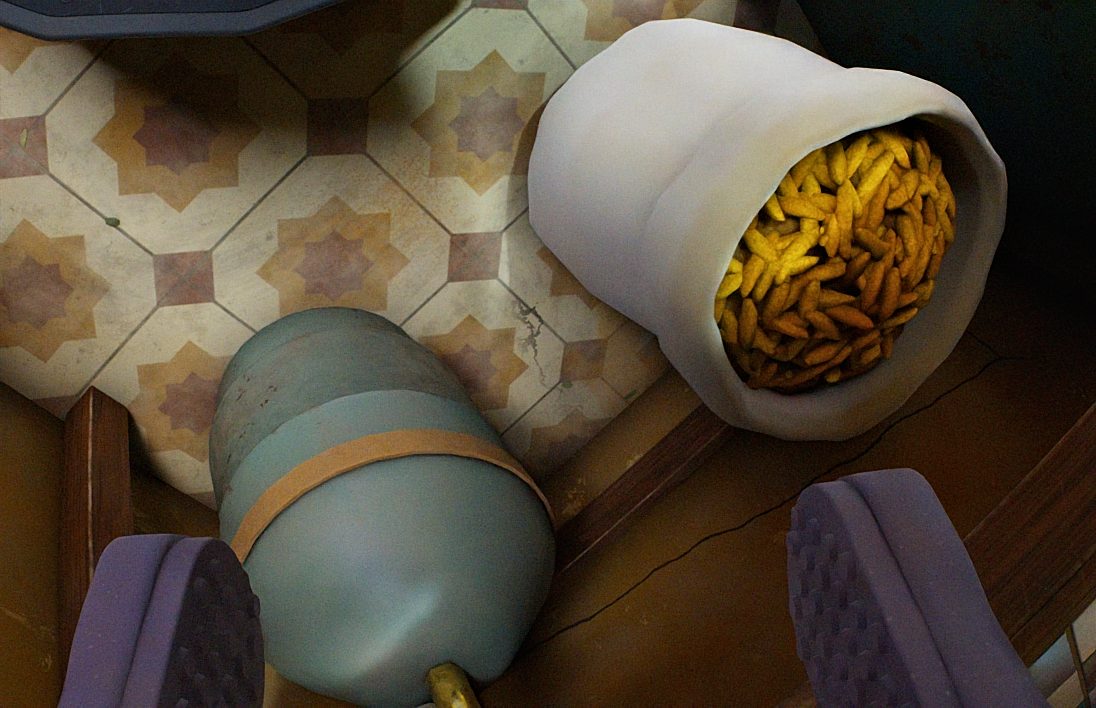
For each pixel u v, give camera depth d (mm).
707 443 912
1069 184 713
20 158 645
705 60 667
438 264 870
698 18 844
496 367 964
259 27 459
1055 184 735
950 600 67
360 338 762
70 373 759
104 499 649
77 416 750
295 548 580
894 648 65
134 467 831
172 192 721
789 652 773
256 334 822
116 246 722
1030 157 738
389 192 809
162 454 844
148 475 843
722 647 815
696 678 811
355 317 836
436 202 834
